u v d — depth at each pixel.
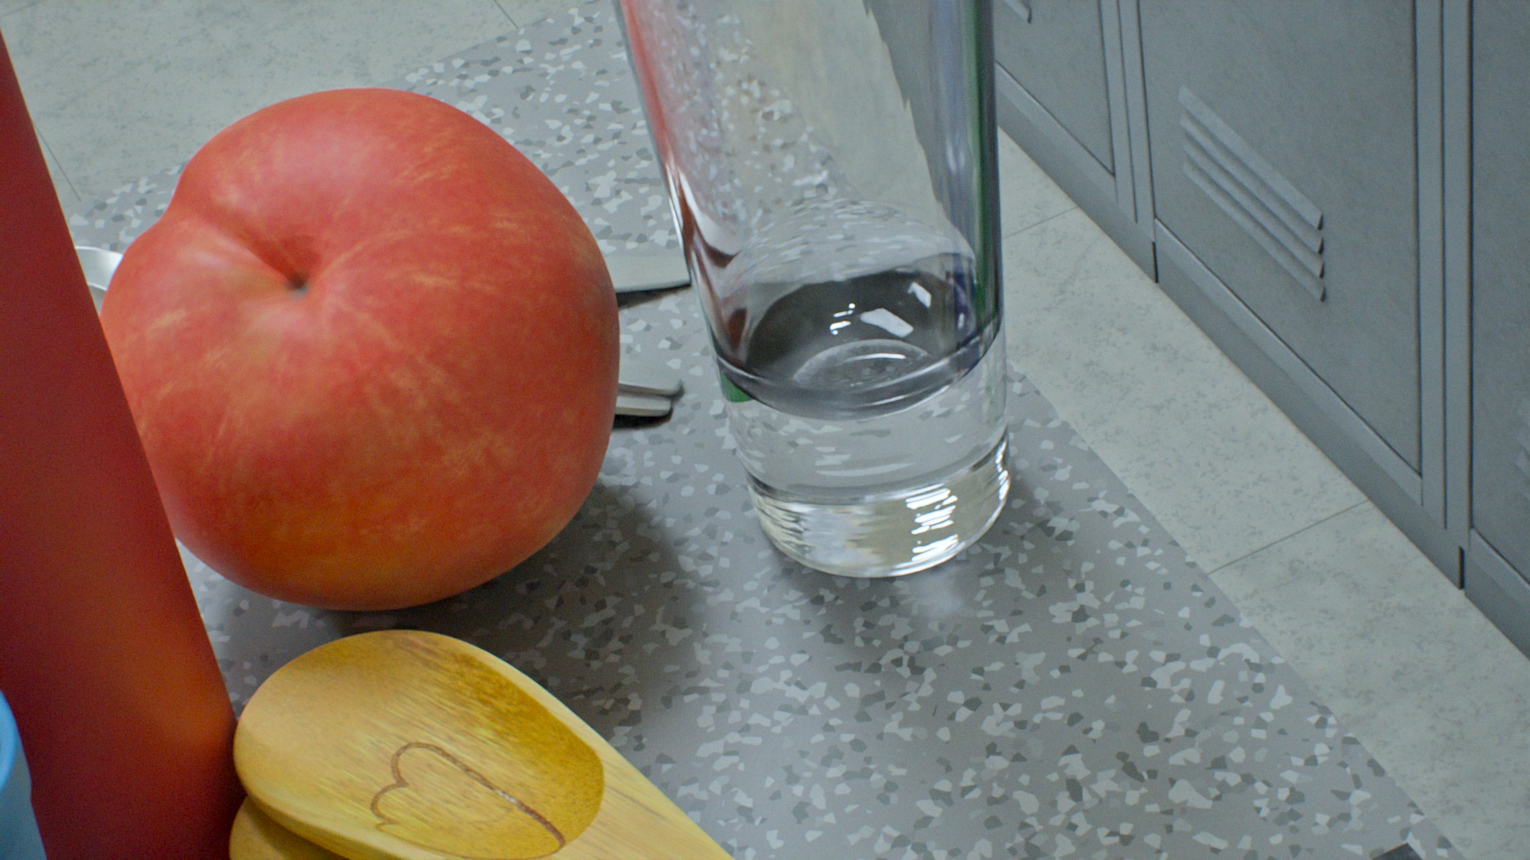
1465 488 1.716
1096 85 1.938
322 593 0.546
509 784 0.513
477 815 0.510
